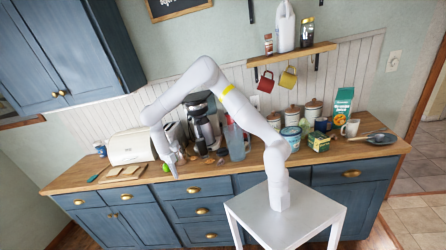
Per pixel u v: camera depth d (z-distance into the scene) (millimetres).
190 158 1446
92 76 1253
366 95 1444
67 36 1128
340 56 1312
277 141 820
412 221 1797
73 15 1065
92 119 1750
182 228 1743
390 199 2032
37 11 1068
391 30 1215
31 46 1169
